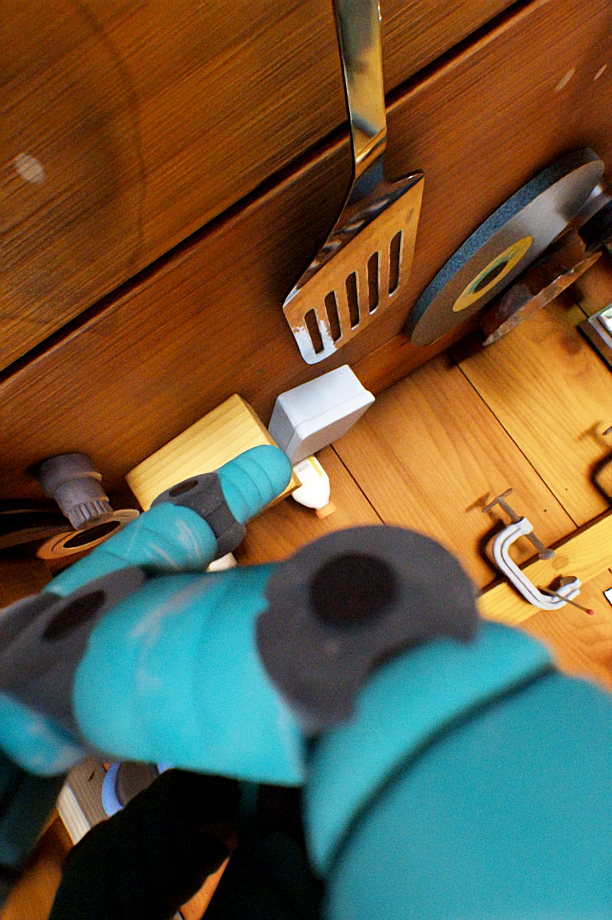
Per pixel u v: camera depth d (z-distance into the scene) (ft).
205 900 1.695
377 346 1.028
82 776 1.661
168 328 0.447
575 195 0.765
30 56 0.193
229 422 0.736
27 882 1.788
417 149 0.423
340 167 0.381
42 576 0.817
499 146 0.513
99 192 0.269
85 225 0.284
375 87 0.224
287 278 0.498
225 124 0.278
